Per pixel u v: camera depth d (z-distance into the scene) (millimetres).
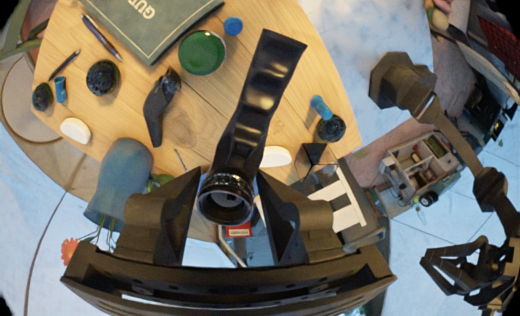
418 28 256
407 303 835
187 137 369
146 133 340
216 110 332
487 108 767
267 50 76
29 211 215
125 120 303
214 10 186
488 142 1050
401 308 852
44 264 155
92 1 98
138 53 200
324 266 61
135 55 215
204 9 176
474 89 965
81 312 139
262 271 58
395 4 221
